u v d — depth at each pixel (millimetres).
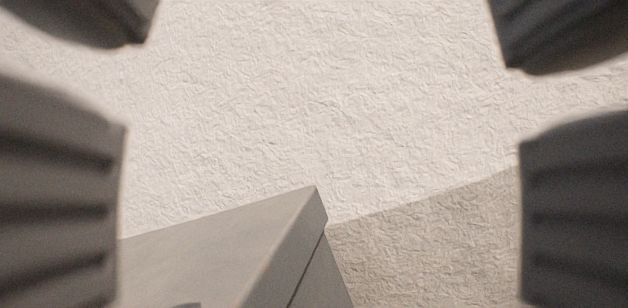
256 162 306
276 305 95
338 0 251
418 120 257
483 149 246
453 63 238
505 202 248
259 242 121
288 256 118
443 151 256
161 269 126
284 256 114
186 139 323
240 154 309
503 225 253
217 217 200
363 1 246
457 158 254
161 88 319
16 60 389
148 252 168
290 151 294
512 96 228
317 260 167
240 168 312
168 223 359
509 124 234
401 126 262
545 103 219
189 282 101
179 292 94
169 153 334
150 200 360
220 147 314
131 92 334
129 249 196
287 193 193
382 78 257
